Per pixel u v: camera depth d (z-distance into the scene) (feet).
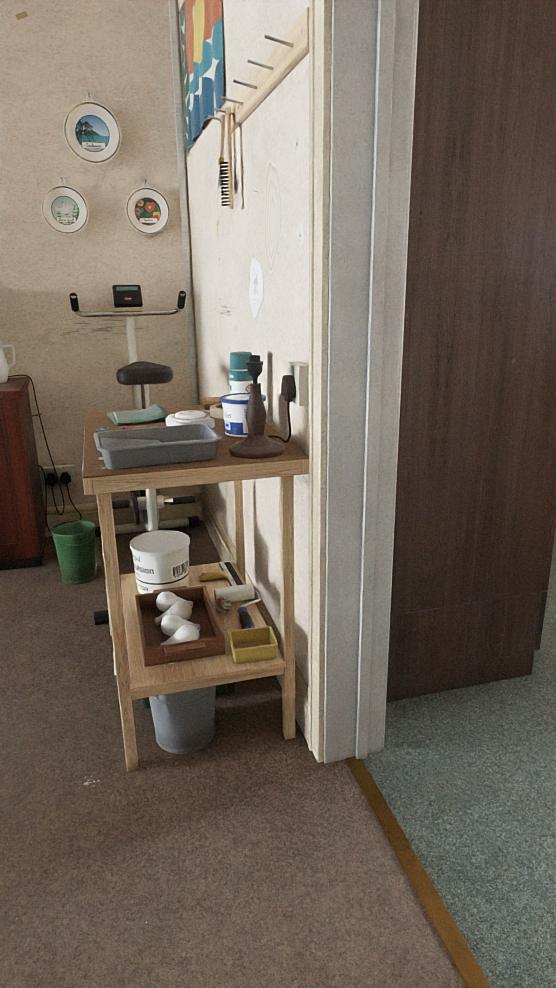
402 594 5.694
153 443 4.738
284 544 4.968
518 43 4.512
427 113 4.491
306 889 4.188
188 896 4.151
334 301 4.116
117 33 8.367
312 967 3.712
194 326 9.761
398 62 3.781
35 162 8.561
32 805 4.893
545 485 5.749
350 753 5.314
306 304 4.565
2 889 4.217
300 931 3.918
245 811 4.811
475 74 4.498
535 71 4.603
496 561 5.863
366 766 5.238
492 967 3.698
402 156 3.953
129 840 4.574
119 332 9.499
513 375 5.317
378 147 3.860
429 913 4.004
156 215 9.123
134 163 8.877
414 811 4.789
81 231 8.958
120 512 10.279
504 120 4.651
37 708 6.010
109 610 4.750
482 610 5.996
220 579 6.694
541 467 5.678
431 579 5.729
